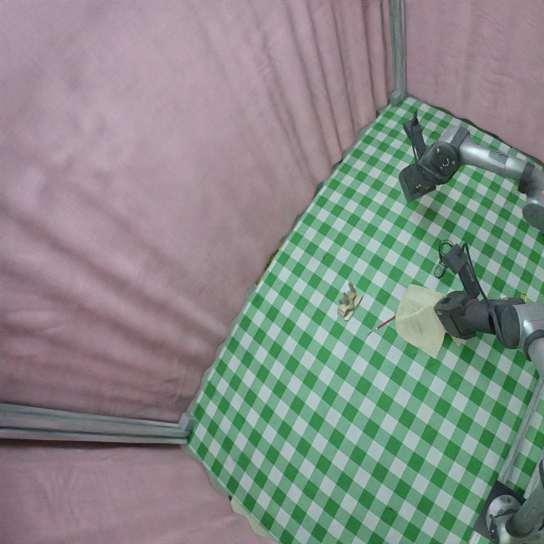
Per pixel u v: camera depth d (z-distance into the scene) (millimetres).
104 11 241
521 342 483
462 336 710
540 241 933
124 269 450
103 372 475
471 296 663
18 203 240
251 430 787
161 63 346
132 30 282
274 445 780
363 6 688
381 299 880
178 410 759
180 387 730
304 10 541
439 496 757
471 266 559
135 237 453
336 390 818
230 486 748
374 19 759
